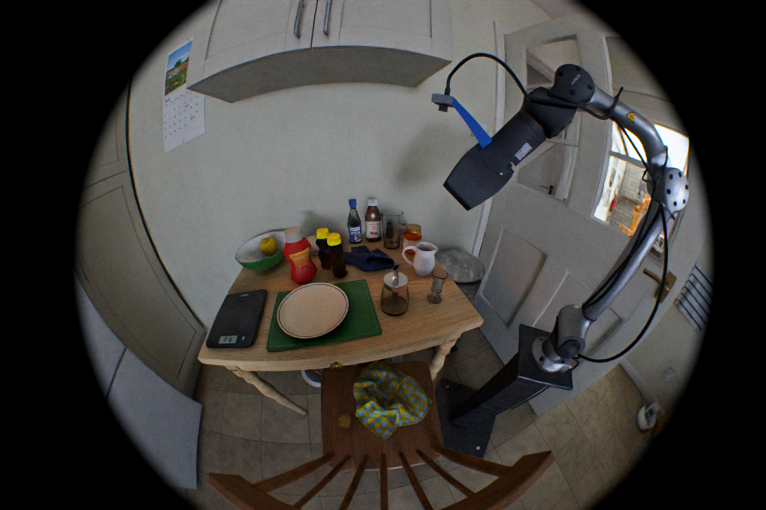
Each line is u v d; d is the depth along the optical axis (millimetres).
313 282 567
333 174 713
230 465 307
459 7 291
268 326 403
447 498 350
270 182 644
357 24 215
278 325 404
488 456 514
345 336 399
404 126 670
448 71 541
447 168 825
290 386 848
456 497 347
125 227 259
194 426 352
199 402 535
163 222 485
